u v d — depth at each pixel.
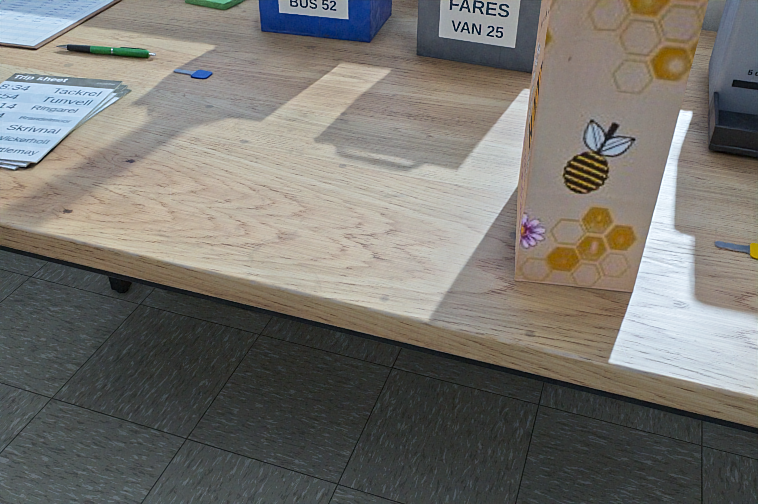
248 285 0.606
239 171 0.744
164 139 0.798
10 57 0.978
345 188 0.719
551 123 0.522
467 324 0.563
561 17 0.480
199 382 1.522
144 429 1.423
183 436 1.410
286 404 1.475
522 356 0.552
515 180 0.733
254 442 1.399
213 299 0.699
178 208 0.689
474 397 1.493
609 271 0.585
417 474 1.343
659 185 0.534
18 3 1.141
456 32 0.953
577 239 0.573
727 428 1.433
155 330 1.647
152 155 0.769
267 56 0.986
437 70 0.952
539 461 1.368
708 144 0.782
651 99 0.501
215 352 1.592
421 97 0.887
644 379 0.526
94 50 0.984
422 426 1.433
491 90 0.904
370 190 0.717
